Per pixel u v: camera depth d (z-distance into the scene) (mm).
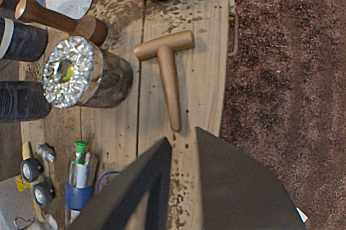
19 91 199
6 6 104
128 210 61
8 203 1180
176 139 236
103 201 60
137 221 86
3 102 183
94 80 151
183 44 149
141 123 243
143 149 263
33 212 1408
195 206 275
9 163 1496
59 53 129
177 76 180
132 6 139
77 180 272
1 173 1676
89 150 301
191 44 147
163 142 84
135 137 257
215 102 191
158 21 149
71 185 279
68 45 121
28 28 151
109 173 271
